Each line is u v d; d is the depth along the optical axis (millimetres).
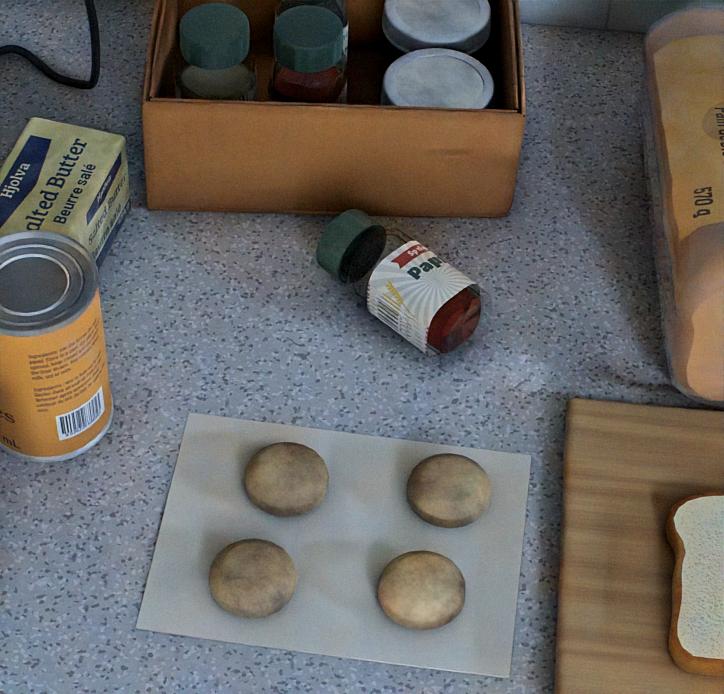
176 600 970
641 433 1046
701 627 945
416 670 953
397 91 1141
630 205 1196
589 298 1138
